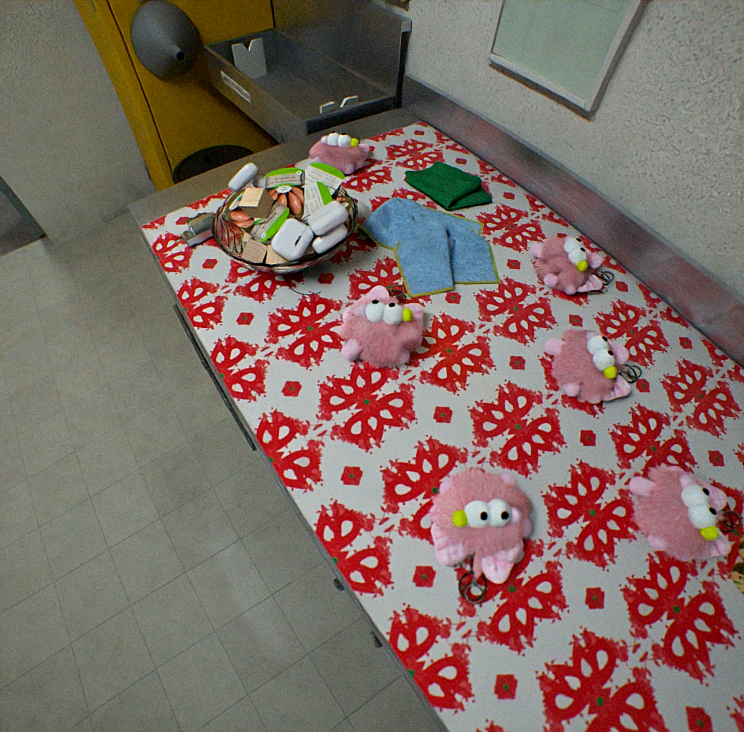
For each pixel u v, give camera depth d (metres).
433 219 0.633
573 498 0.449
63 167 1.696
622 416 0.503
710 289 0.539
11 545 1.201
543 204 0.723
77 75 1.488
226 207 0.591
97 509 1.277
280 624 1.130
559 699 0.347
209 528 1.267
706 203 0.515
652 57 0.484
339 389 0.516
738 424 0.499
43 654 1.055
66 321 1.678
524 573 0.408
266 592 1.176
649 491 0.421
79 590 1.145
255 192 0.540
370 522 0.435
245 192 0.545
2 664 1.041
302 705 1.022
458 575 0.407
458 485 0.417
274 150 0.793
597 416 0.503
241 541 1.251
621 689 0.350
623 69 0.517
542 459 0.473
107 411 1.463
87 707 0.997
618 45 0.492
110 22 0.950
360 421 0.494
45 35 1.361
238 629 1.118
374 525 0.433
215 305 0.580
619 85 0.531
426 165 0.771
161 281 1.798
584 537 0.426
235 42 1.115
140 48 0.999
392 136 0.826
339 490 0.452
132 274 1.821
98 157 1.759
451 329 0.566
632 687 0.351
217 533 1.260
